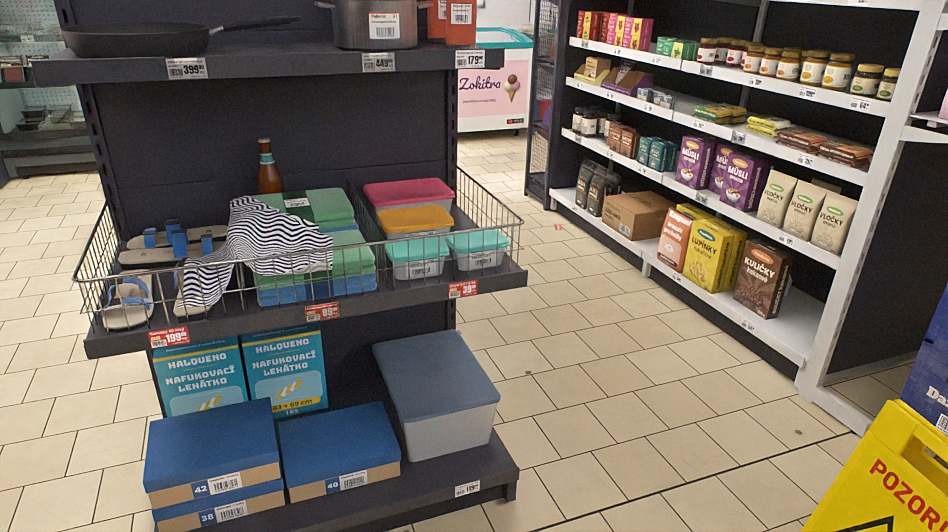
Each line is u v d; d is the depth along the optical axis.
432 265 1.420
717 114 2.524
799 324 2.436
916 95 1.744
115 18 1.389
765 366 2.413
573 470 1.894
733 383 2.310
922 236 2.049
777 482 1.865
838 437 2.051
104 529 1.668
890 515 1.235
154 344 1.198
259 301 1.290
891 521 1.232
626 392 2.249
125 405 2.134
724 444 2.011
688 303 2.827
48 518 1.697
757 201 2.480
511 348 2.496
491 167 4.755
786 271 2.377
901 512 1.216
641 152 3.043
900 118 1.768
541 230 3.628
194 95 1.513
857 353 2.211
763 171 2.420
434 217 1.561
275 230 1.376
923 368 1.807
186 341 1.219
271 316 1.262
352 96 1.650
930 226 2.041
